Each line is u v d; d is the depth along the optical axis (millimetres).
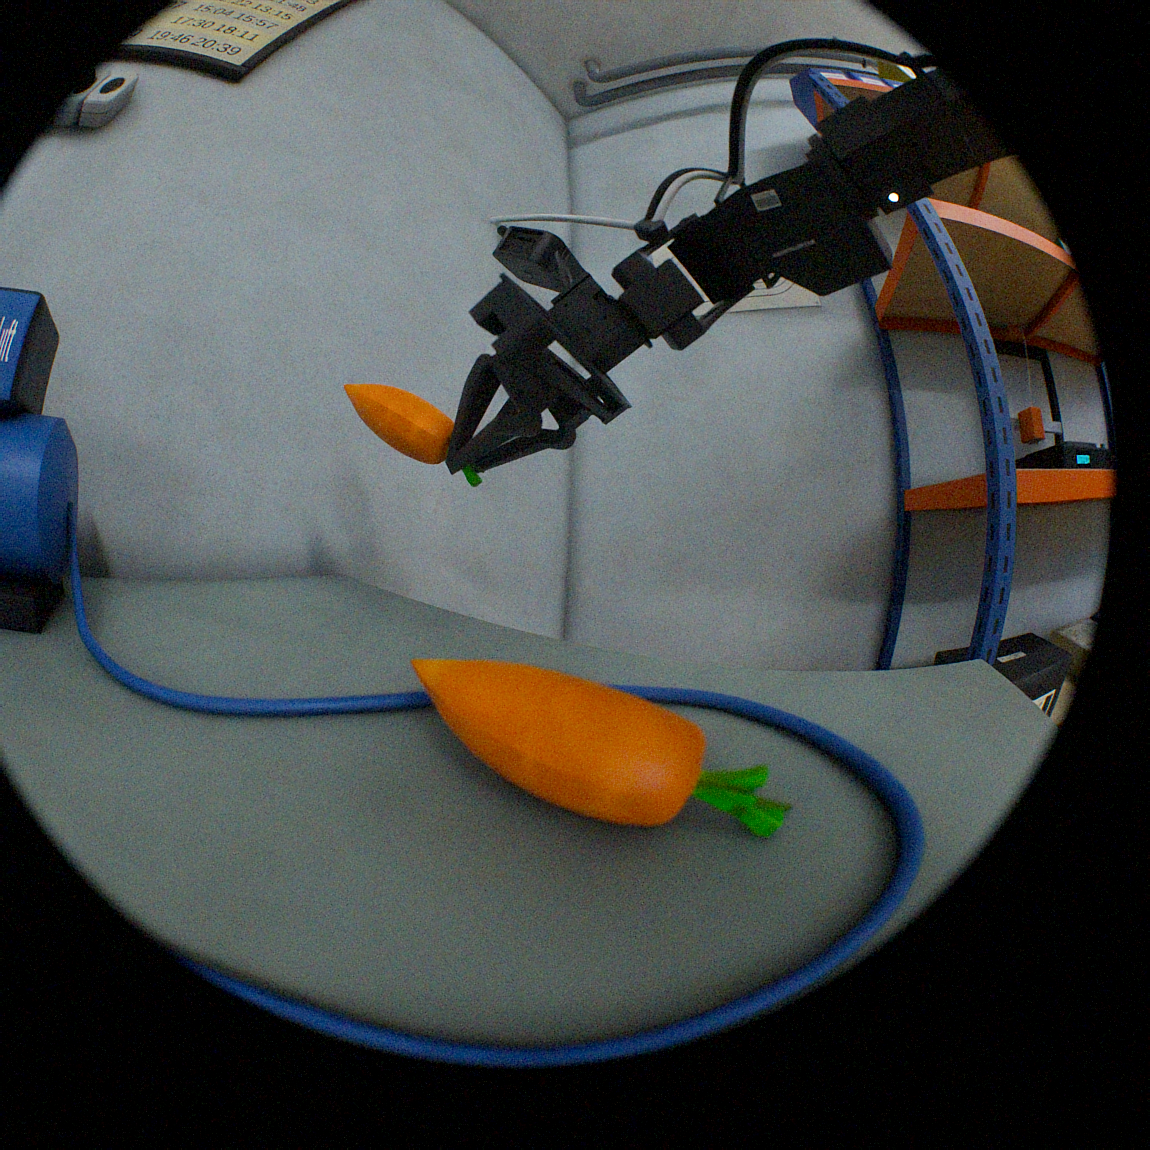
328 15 205
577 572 929
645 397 866
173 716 80
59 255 93
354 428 457
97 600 137
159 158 154
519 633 262
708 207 771
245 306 317
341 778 85
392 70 395
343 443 443
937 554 425
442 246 574
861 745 74
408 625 261
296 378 384
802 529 635
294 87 260
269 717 108
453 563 607
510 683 100
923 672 100
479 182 648
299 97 277
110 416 199
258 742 89
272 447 363
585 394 216
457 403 619
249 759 78
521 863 59
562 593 922
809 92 318
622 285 181
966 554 369
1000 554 149
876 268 88
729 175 132
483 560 671
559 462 909
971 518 369
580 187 1019
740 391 734
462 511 628
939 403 436
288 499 380
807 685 138
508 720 89
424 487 559
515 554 754
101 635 102
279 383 366
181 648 135
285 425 376
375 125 409
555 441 235
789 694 135
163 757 56
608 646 858
